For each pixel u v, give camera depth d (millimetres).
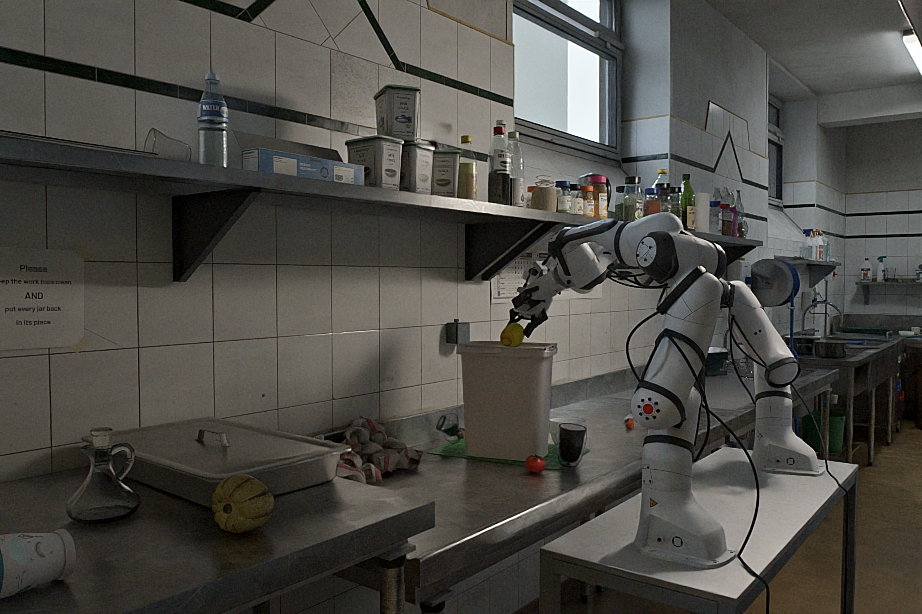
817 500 2008
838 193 7617
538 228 2617
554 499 1817
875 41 5280
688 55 4333
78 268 1598
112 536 1163
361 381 2284
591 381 3373
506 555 1726
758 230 5454
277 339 2028
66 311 1579
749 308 2326
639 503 1990
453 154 2137
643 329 3898
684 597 1457
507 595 2946
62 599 931
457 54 2620
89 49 1607
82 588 965
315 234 2126
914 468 5573
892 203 7626
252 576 1044
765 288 5015
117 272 1670
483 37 2737
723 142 4815
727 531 1765
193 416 1830
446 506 1777
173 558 1073
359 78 2247
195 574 1015
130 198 1690
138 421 1717
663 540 1610
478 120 2724
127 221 1686
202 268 1841
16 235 1500
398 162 1970
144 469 1437
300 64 2068
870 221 7759
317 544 1138
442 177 2141
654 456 1635
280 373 2038
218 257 1876
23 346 1514
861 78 6264
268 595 1116
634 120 4245
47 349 1553
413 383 2473
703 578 1487
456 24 2610
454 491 1903
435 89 2528
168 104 1758
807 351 5286
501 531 1637
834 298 7568
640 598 3322
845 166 7900
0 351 1481
